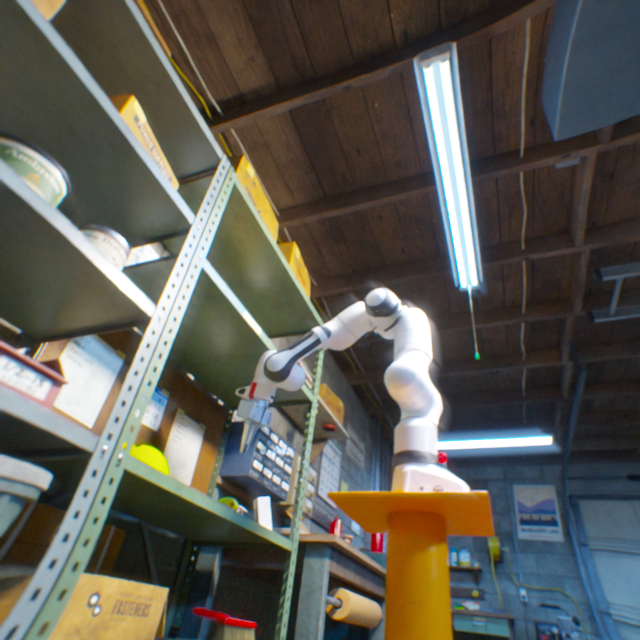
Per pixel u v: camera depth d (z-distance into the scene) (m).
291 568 1.489
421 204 2.454
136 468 0.912
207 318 1.473
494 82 1.904
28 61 0.943
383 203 2.309
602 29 1.323
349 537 2.600
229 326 1.499
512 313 3.039
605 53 1.361
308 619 1.442
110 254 1.000
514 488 4.928
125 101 1.065
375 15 1.752
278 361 1.369
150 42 1.142
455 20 1.746
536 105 1.966
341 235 2.691
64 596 0.740
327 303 3.237
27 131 1.060
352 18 1.766
